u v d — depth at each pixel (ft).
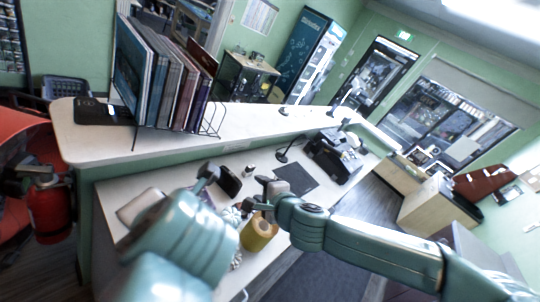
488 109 10.961
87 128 1.954
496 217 7.517
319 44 10.430
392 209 11.352
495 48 10.038
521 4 6.252
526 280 4.837
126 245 0.490
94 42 6.237
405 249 0.940
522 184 7.910
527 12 6.452
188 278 0.431
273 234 2.459
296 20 11.020
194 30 15.493
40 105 6.051
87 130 1.937
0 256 3.467
